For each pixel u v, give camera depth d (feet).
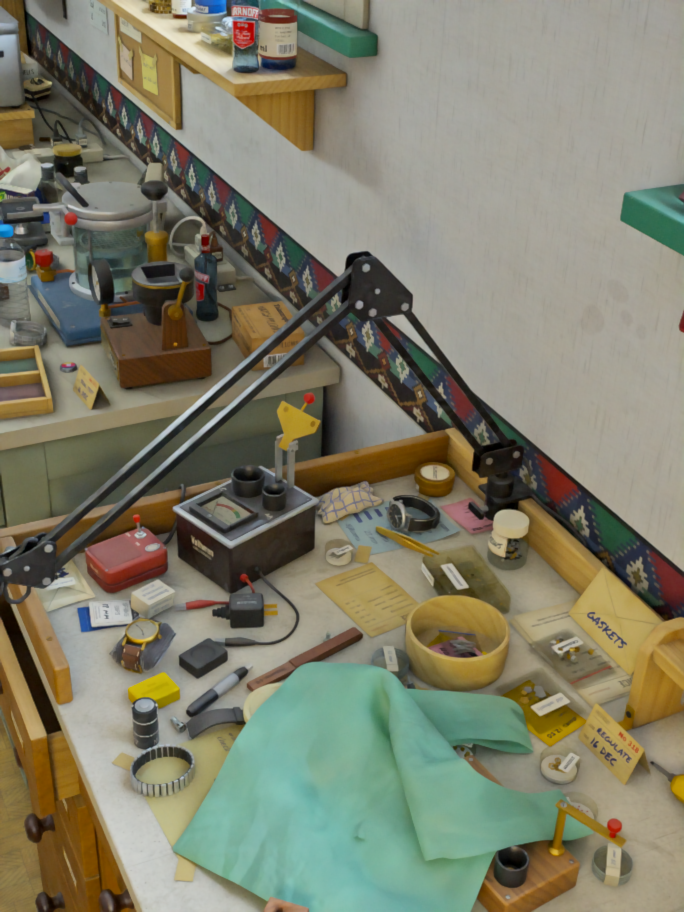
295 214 6.986
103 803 3.940
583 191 4.546
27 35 11.977
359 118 6.039
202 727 4.185
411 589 4.941
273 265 7.443
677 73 3.974
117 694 4.369
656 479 4.503
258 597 4.701
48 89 10.996
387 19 5.593
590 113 4.416
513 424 5.324
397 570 5.046
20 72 9.603
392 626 4.737
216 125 7.831
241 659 4.549
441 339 5.747
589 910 3.652
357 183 6.203
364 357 6.547
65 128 10.326
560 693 4.396
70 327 6.897
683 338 4.211
